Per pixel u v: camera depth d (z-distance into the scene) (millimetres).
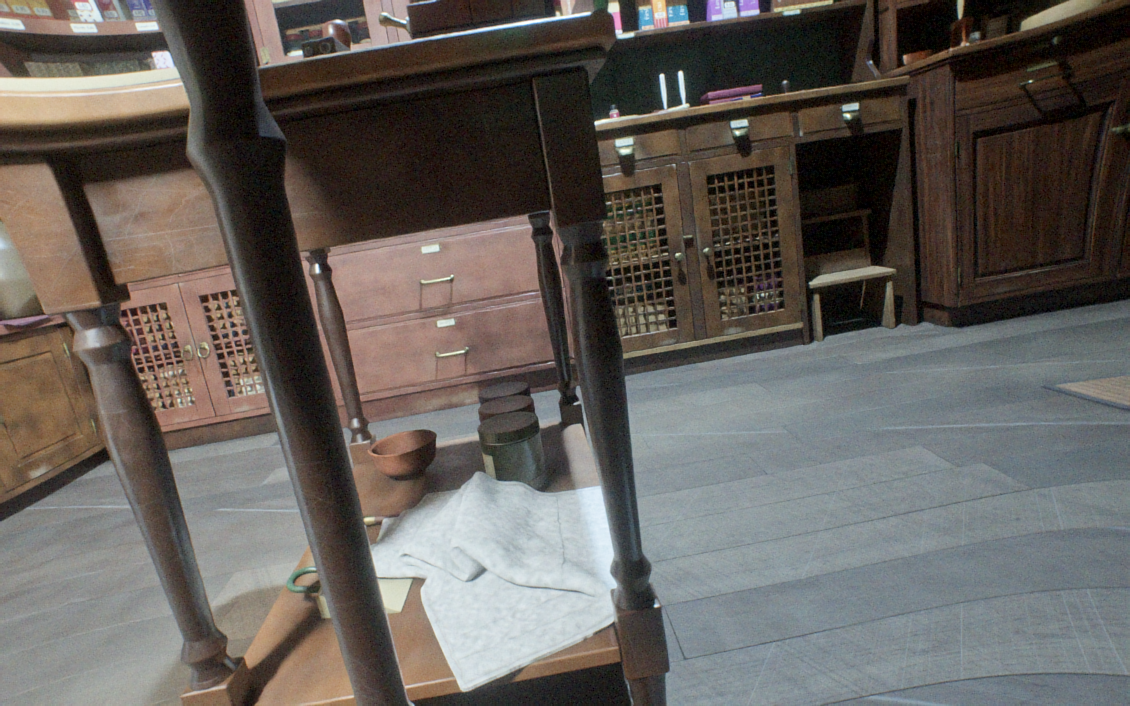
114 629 1212
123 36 2168
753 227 2366
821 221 2608
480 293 2171
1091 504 1098
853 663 830
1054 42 1983
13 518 1919
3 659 1208
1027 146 2079
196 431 2337
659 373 2275
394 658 370
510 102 511
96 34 2115
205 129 284
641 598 606
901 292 2366
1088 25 2015
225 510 1696
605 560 760
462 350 2211
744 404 1833
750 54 2443
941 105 2055
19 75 2209
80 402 2198
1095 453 1257
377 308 2158
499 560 739
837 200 2392
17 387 1970
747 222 2221
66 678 1101
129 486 544
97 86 468
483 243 2135
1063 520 1062
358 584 347
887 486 1257
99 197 504
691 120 2121
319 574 347
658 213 2552
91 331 516
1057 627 847
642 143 2124
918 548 1046
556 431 1228
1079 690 765
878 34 2312
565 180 511
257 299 306
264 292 306
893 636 864
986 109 2039
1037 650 814
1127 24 2020
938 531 1082
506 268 2159
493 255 2146
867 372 1928
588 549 790
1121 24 2017
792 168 2179
